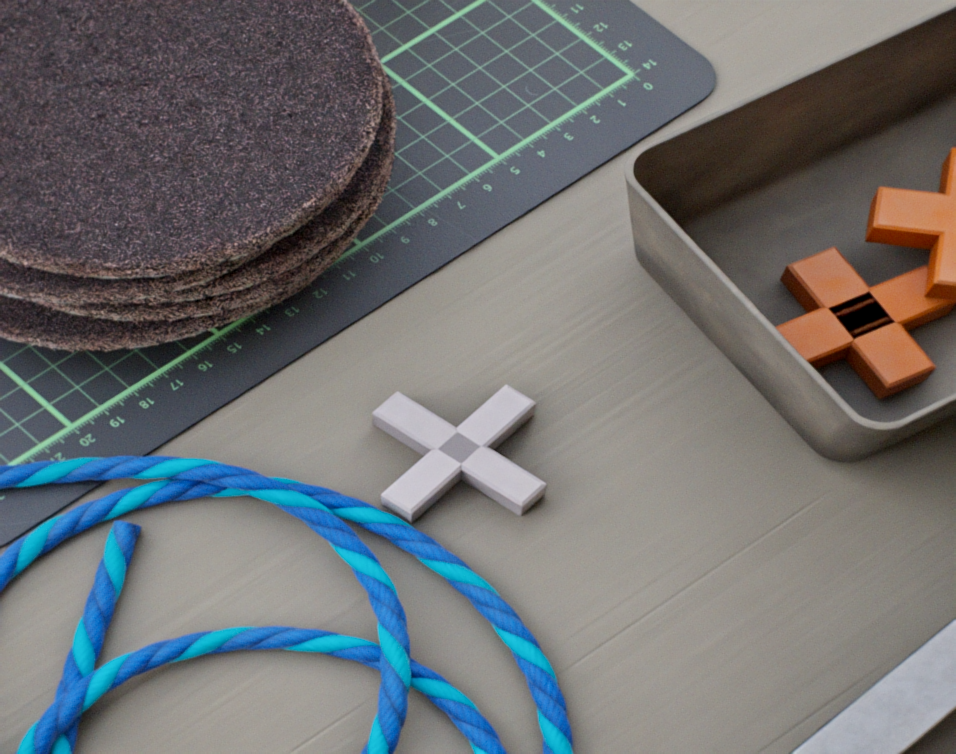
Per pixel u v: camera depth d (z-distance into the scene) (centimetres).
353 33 61.5
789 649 62.7
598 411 65.1
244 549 63.5
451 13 69.6
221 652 62.0
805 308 65.9
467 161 67.7
